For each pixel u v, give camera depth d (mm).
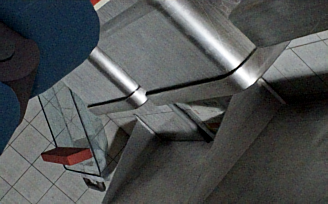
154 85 709
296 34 383
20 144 2508
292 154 1147
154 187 1991
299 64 1177
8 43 135
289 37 392
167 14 537
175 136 2150
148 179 2097
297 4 356
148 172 2153
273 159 1193
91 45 152
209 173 1303
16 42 137
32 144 2520
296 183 1056
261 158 1238
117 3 589
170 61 616
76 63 151
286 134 1229
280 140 1231
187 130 2000
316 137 1122
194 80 613
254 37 423
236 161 1319
